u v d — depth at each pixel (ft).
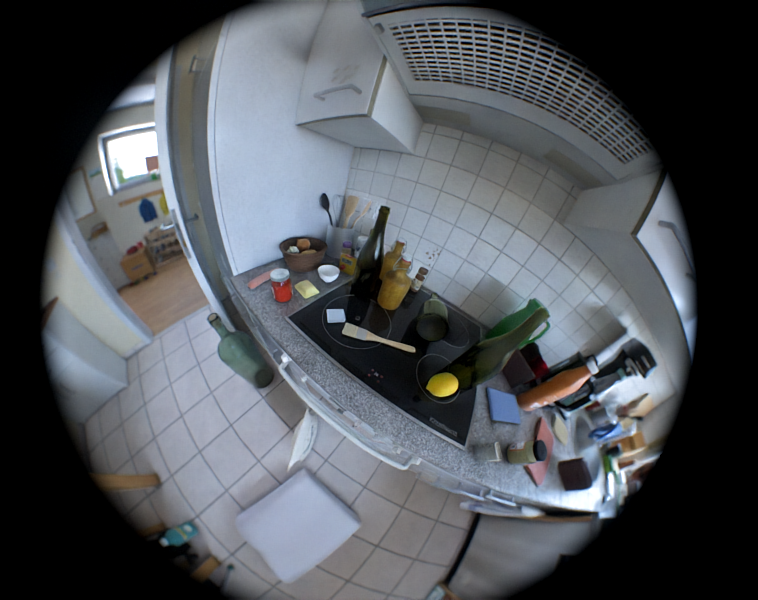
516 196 1.050
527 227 1.133
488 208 1.301
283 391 3.013
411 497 1.833
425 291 2.163
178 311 3.276
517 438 0.819
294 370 1.861
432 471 1.240
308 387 2.164
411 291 2.072
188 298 3.752
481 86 0.327
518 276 1.434
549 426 0.882
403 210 1.888
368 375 1.092
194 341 2.942
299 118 0.867
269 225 1.548
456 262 1.849
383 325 1.498
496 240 1.421
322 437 2.538
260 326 1.815
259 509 1.016
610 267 0.575
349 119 0.787
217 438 1.767
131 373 1.404
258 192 1.192
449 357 1.384
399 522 1.406
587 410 0.986
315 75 0.521
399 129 0.965
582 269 0.868
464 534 1.038
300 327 1.248
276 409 2.679
